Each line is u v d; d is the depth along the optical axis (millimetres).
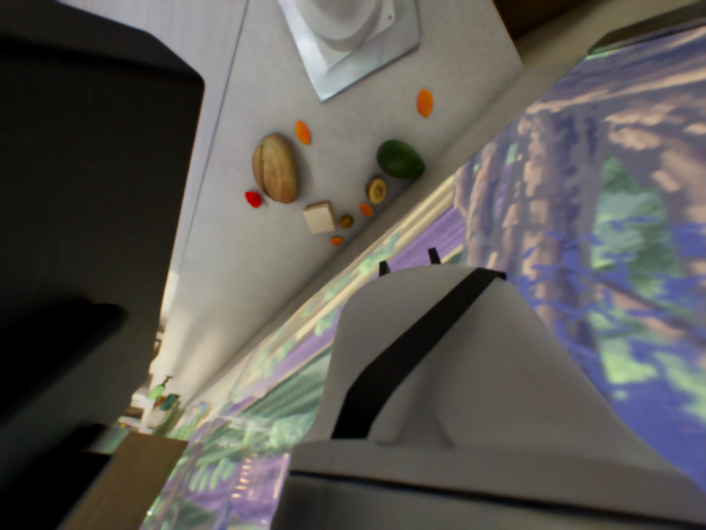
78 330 117
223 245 634
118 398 249
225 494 318
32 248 80
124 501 637
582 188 148
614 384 89
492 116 321
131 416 4800
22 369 99
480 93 343
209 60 348
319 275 651
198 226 593
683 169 111
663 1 222
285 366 432
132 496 650
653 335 88
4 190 62
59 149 68
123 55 71
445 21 295
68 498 162
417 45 313
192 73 96
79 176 78
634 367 87
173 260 704
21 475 142
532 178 191
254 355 770
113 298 150
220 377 1183
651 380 82
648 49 171
